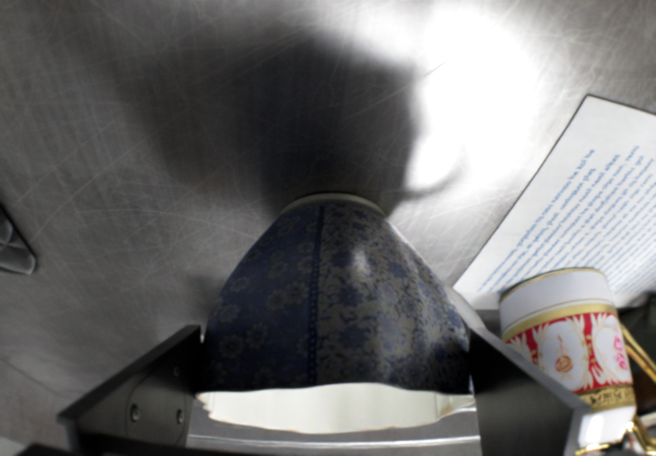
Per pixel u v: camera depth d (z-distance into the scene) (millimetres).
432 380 126
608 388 188
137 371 94
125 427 84
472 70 125
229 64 125
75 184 170
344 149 156
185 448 71
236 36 116
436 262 223
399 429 417
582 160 155
